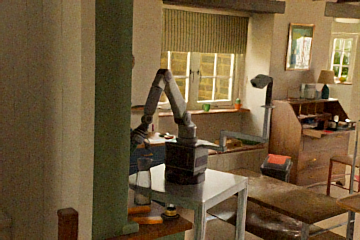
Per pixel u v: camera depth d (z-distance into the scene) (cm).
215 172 278.9
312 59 573.7
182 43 493.3
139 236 178.6
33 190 188.9
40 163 181.0
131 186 247.9
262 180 417.8
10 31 197.3
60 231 155.5
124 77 167.4
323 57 585.7
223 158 504.4
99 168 167.6
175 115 247.3
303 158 520.5
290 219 406.3
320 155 538.2
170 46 484.6
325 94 571.9
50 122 170.4
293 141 519.4
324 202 368.5
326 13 572.8
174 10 482.4
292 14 538.4
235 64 557.3
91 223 159.4
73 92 152.9
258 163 539.8
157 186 246.0
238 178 269.0
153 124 433.1
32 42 178.6
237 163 518.8
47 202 177.5
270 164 465.7
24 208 198.6
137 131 221.0
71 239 155.5
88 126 152.4
